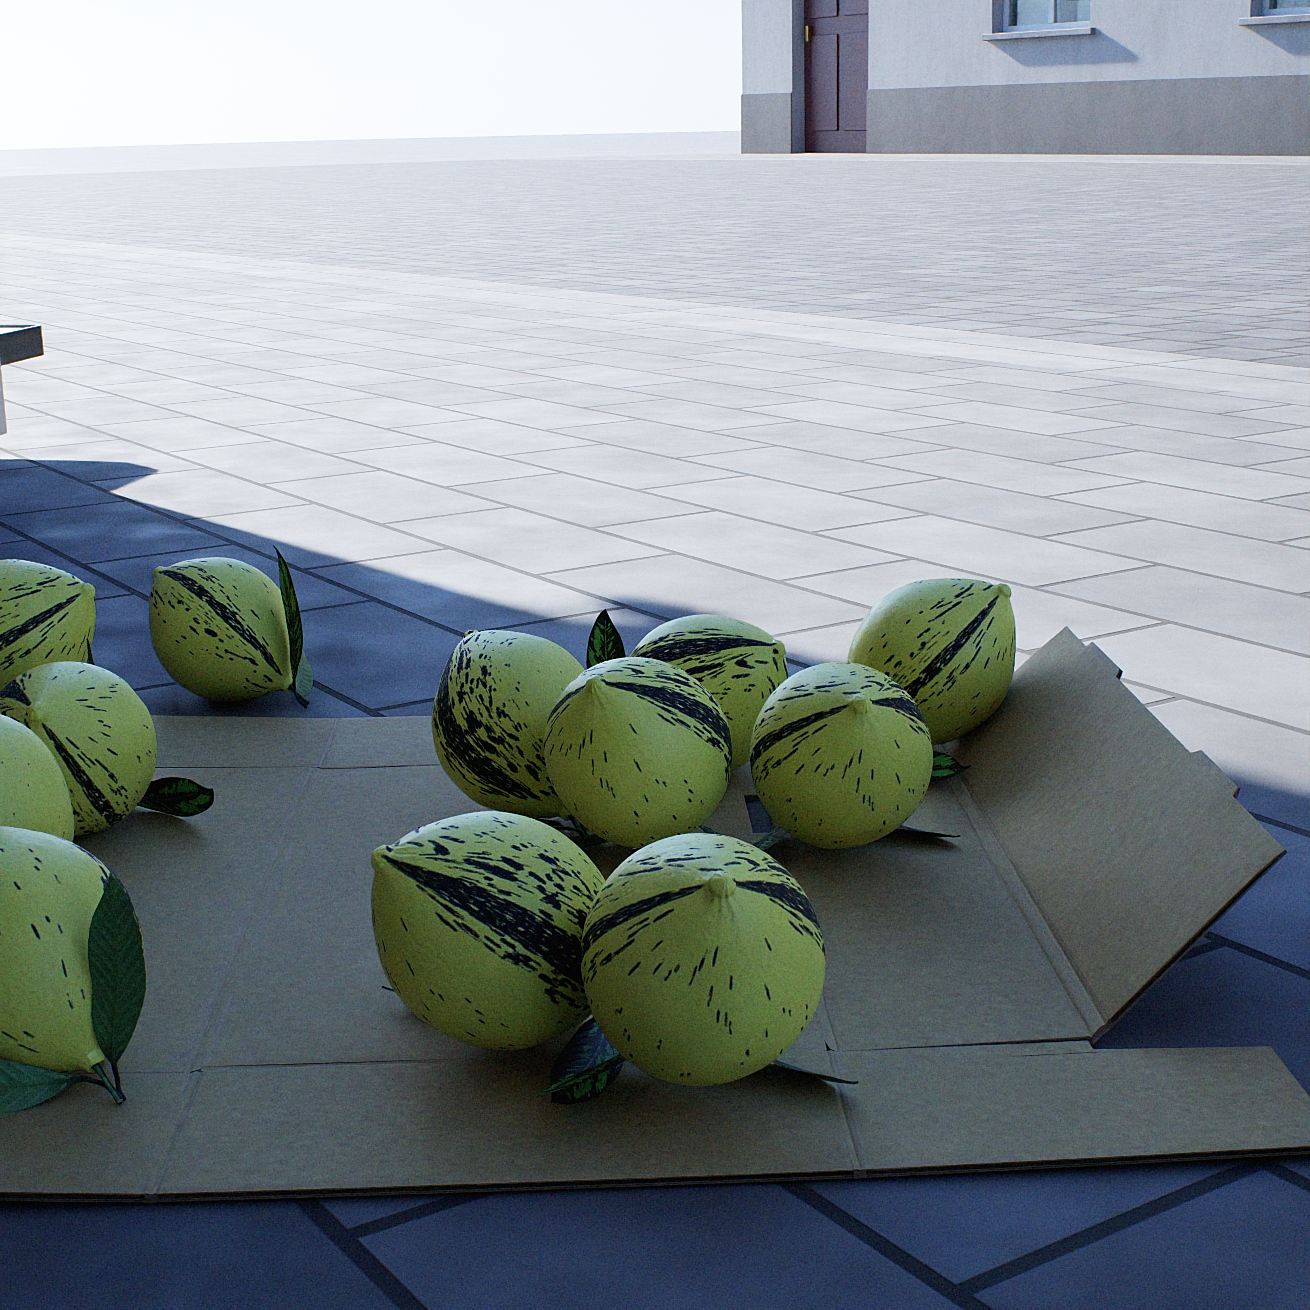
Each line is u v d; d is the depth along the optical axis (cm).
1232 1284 44.3
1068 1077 53.5
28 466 159.9
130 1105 52.9
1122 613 105.1
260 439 171.3
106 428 179.9
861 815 66.7
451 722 71.7
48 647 79.4
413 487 146.5
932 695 76.7
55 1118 52.1
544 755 68.1
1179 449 156.9
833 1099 52.7
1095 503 135.4
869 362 217.6
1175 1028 57.0
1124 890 60.5
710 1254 46.1
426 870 52.2
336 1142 50.9
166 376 218.3
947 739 78.7
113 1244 46.9
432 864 52.2
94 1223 47.8
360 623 106.2
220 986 60.5
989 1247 46.1
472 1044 54.0
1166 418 173.3
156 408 192.5
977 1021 56.9
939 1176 49.3
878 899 66.2
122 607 110.9
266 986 60.5
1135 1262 45.3
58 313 302.3
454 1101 53.0
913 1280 44.8
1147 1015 57.9
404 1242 46.8
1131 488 140.6
